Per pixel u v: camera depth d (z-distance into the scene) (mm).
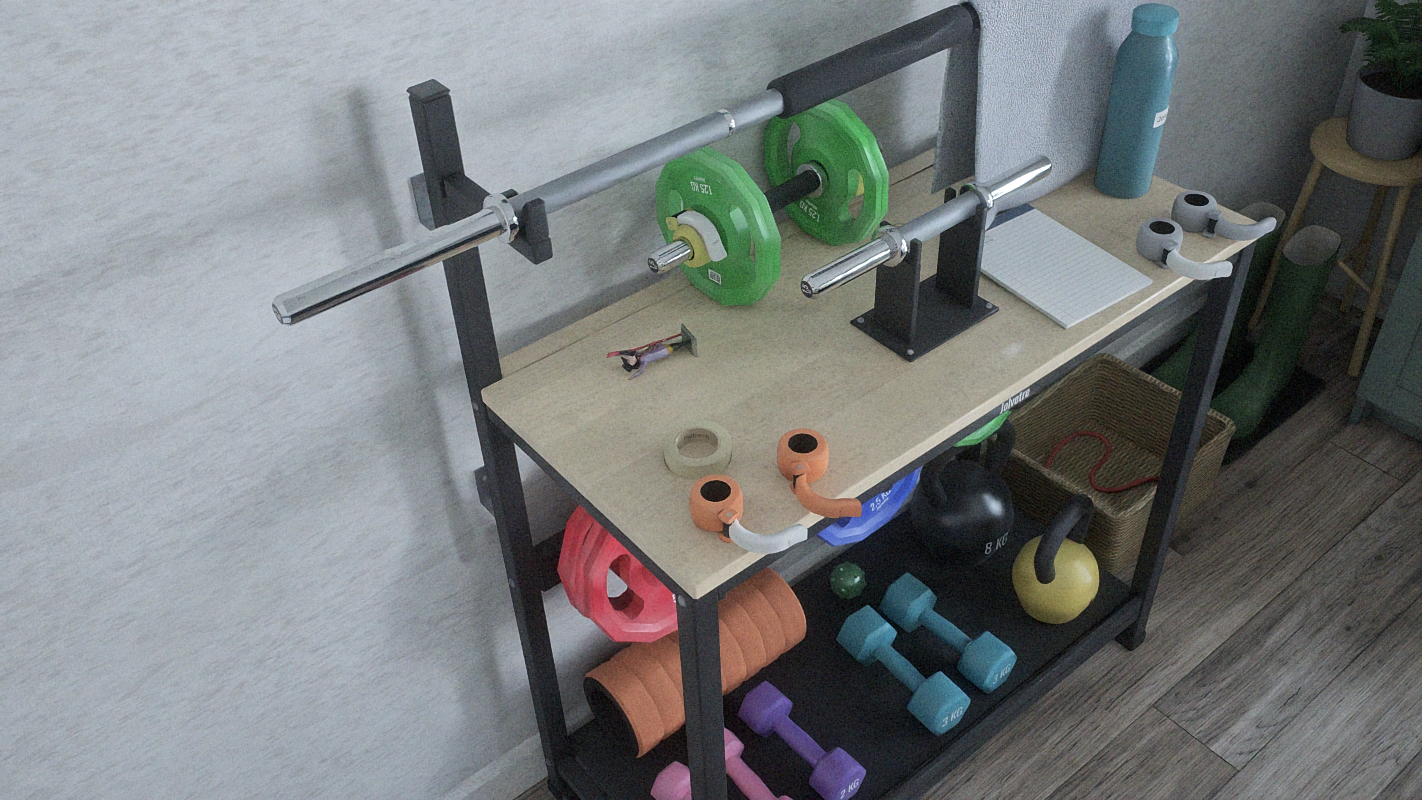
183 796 1548
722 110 1271
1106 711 2066
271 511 1419
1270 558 2303
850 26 1631
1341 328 2804
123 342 1206
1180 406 1829
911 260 1383
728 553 1226
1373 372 2457
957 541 2086
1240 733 2025
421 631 1677
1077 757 2003
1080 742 2023
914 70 1756
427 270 1393
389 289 1373
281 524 1437
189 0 1090
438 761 1838
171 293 1213
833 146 1536
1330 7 2468
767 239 1416
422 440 1511
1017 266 1557
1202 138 2397
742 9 1499
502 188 1403
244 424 1339
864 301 1529
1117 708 2070
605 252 1551
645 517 1267
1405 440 2525
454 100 1308
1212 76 2303
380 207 1315
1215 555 2313
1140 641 2152
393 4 1212
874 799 1830
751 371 1436
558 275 1520
